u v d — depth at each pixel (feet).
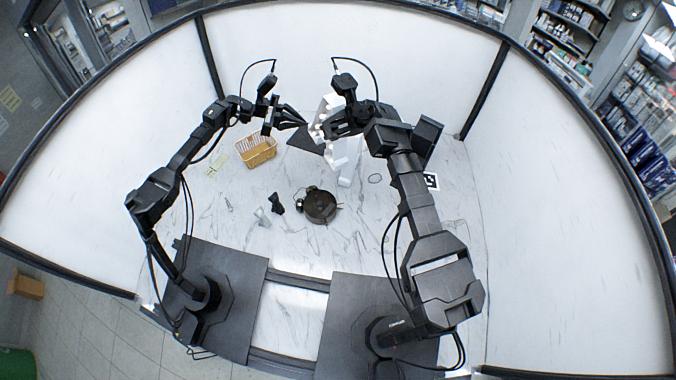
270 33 2.509
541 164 1.526
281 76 3.172
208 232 2.489
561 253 1.124
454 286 0.761
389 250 2.455
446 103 3.073
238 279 2.069
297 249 2.441
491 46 1.997
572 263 0.970
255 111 1.698
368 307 1.972
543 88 1.381
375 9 2.054
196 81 2.752
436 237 0.878
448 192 2.902
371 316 1.896
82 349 2.249
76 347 2.185
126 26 10.662
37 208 0.631
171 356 3.064
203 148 3.269
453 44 2.201
